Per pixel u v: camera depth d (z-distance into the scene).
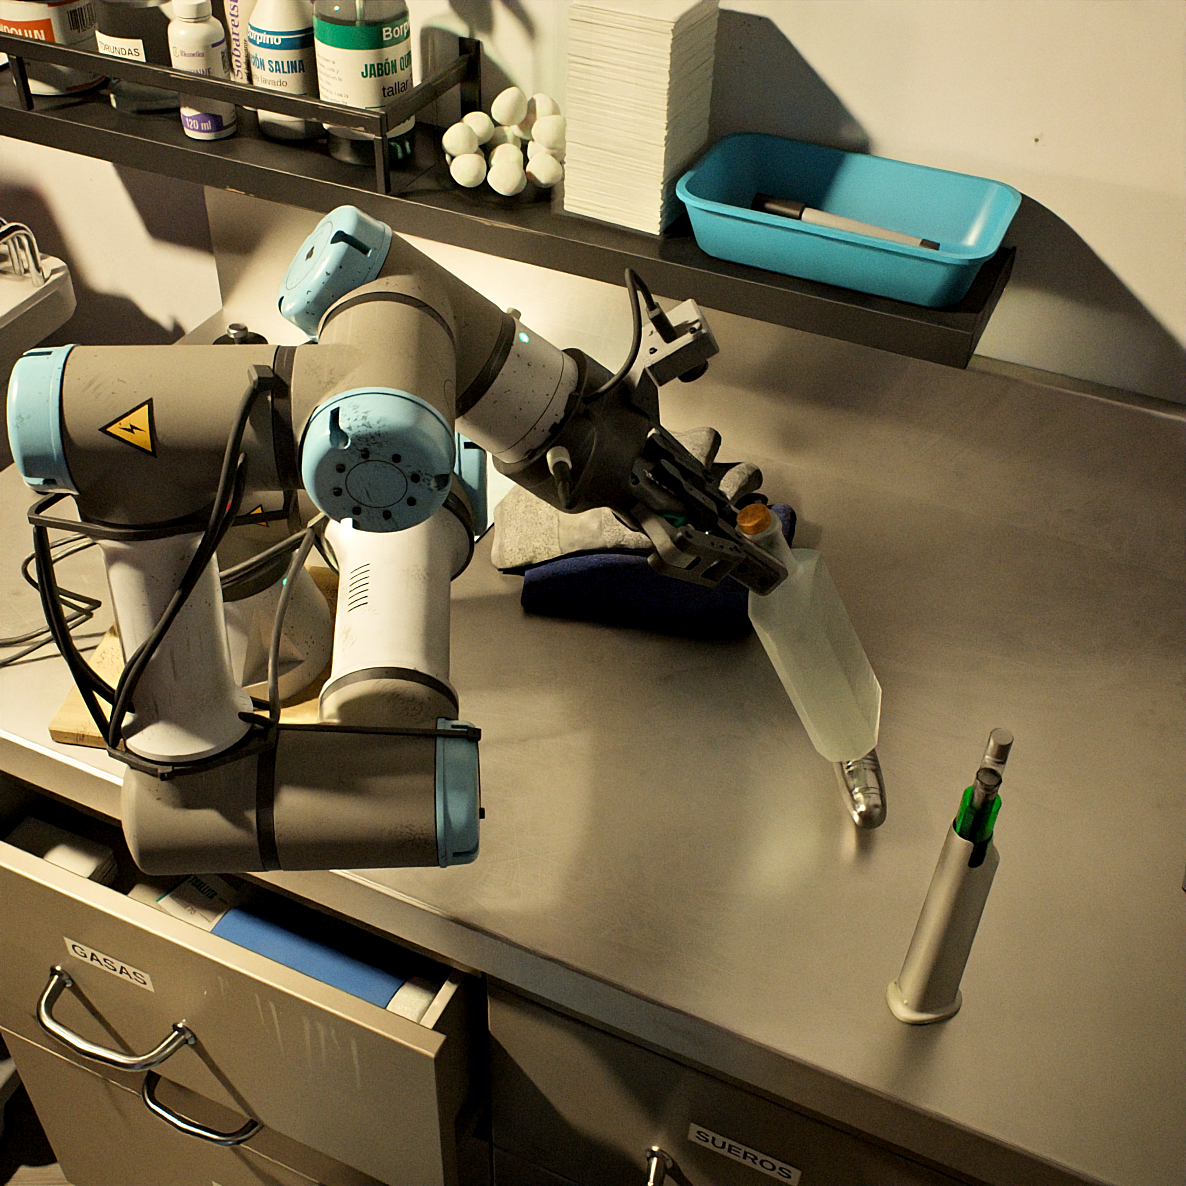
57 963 1.033
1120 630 1.033
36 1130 1.693
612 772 0.916
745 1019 0.779
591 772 0.915
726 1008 0.784
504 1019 0.925
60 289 1.300
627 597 1.015
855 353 1.094
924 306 0.943
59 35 1.153
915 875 0.858
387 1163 0.994
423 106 1.059
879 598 1.054
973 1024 0.780
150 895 1.188
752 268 0.984
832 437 1.149
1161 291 0.990
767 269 0.975
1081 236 0.991
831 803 0.900
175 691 0.651
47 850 1.176
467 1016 0.974
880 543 1.105
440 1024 0.923
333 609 1.008
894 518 1.130
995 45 0.940
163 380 0.576
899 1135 0.762
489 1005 0.923
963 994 0.795
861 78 0.990
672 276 0.985
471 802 0.690
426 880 0.846
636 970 0.802
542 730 0.943
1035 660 1.007
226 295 1.345
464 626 1.019
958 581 1.072
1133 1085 0.754
